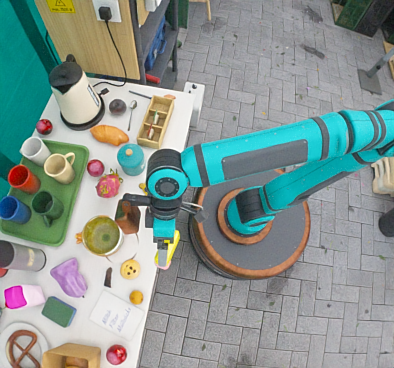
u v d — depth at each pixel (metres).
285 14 2.452
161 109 1.030
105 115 1.014
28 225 0.843
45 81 1.215
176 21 1.500
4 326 0.719
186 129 1.011
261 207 0.968
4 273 0.766
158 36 1.367
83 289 0.744
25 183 0.799
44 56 1.149
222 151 0.497
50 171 0.856
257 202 0.977
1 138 1.004
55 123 0.991
